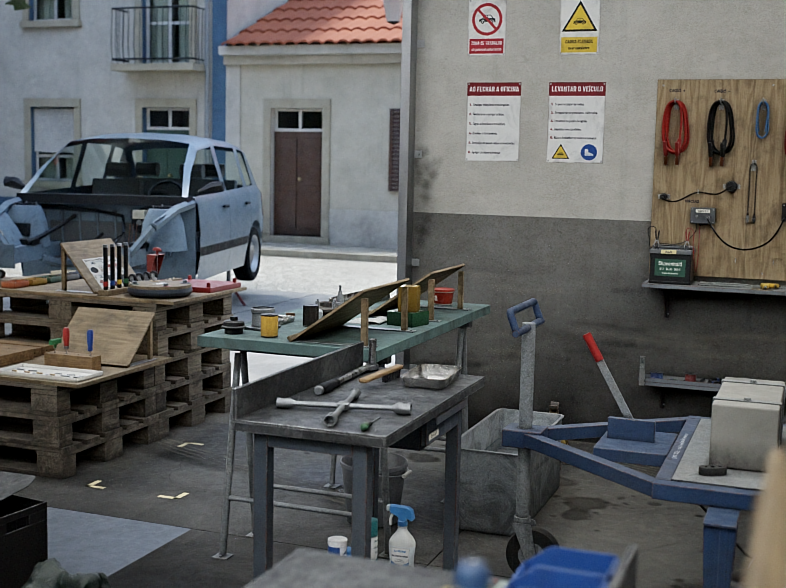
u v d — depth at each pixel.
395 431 2.777
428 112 6.176
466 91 6.089
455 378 3.425
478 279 6.173
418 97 6.188
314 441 2.819
